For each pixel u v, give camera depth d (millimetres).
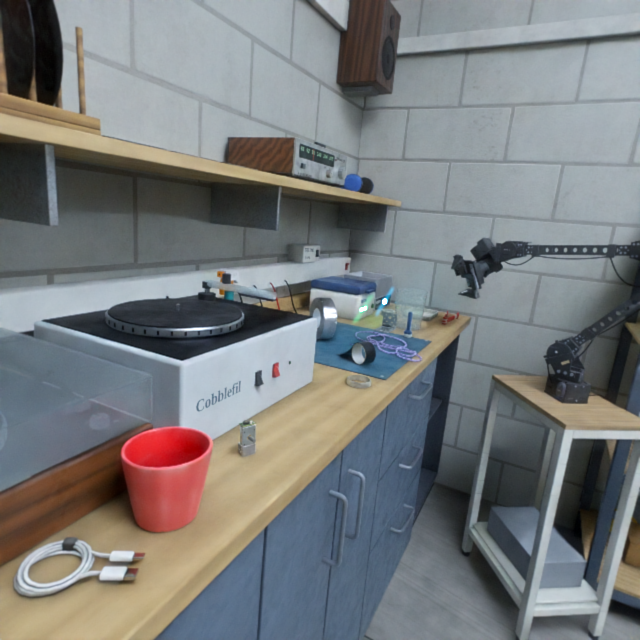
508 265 2011
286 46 1566
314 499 815
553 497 1363
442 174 2076
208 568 524
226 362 775
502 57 1895
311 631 928
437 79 2021
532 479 2117
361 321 1784
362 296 1799
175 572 502
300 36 1628
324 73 1818
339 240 2221
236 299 1567
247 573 642
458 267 1582
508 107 1915
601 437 1339
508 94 1906
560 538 1626
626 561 1697
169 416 709
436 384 2170
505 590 1698
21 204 733
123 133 1069
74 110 959
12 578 480
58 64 674
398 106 2116
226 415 803
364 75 1846
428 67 2030
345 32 1854
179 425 703
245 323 939
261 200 1280
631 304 1364
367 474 1088
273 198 1261
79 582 480
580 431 1322
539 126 1873
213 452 748
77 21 935
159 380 706
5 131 608
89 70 974
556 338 1973
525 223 1954
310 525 820
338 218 2151
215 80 1298
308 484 779
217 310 935
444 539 1936
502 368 2097
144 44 1078
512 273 2010
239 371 814
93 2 958
